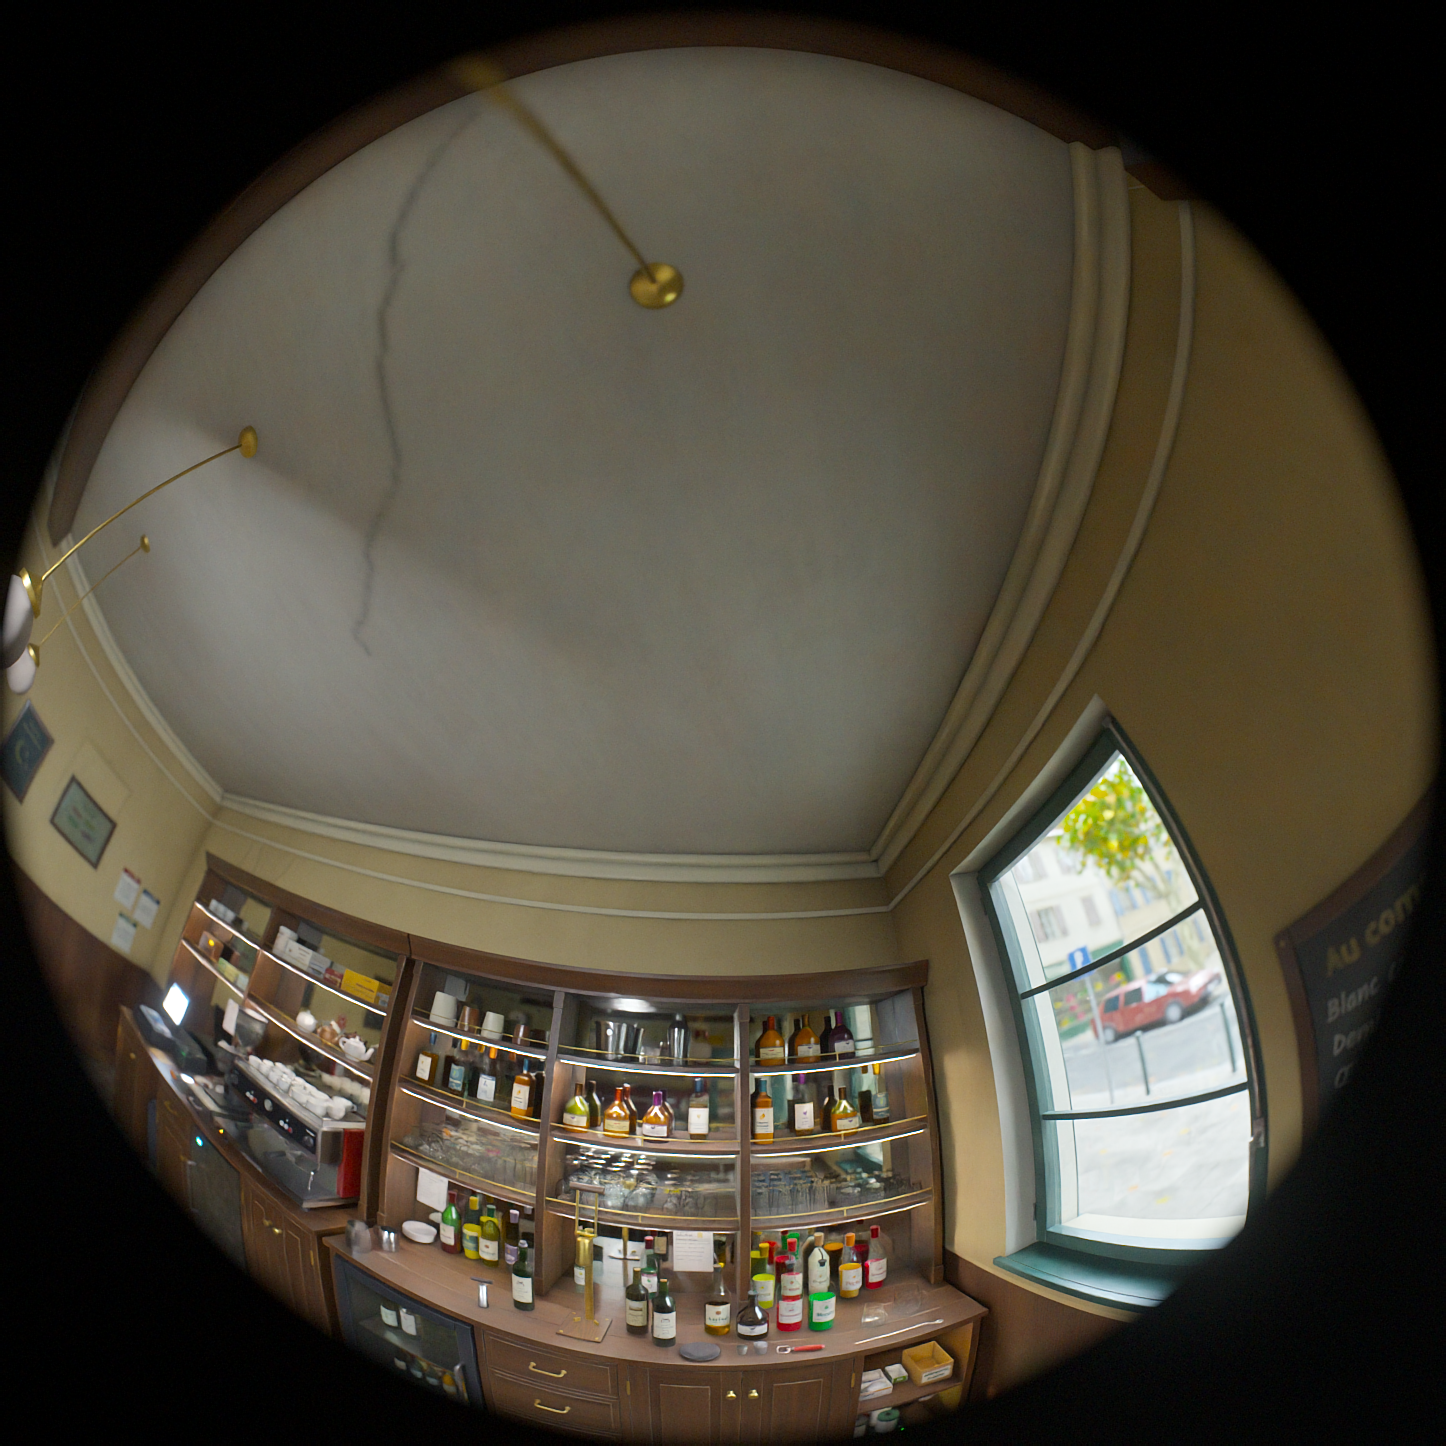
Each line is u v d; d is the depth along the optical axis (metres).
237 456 0.498
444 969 1.388
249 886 1.328
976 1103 0.829
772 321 0.548
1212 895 0.371
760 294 0.506
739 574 0.967
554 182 0.275
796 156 0.252
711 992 1.339
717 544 0.911
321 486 0.673
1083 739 0.806
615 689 1.233
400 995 1.225
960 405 0.629
